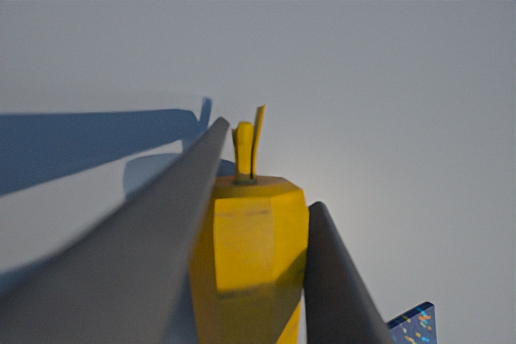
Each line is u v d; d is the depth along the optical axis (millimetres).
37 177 60
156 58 68
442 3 111
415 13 106
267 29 80
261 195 51
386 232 113
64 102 61
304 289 60
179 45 70
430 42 111
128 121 66
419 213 121
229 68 76
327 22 89
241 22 76
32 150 59
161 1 67
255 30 78
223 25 74
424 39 110
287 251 56
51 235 63
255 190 52
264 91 82
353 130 99
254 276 52
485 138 136
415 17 106
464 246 139
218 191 52
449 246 134
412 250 122
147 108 68
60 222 63
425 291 129
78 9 60
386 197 111
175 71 70
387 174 110
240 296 53
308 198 94
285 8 82
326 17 88
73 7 60
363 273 110
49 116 60
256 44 79
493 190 145
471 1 119
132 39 65
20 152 59
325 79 91
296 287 61
